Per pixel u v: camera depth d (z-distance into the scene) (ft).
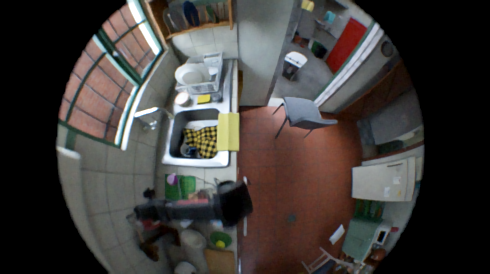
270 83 3.991
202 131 2.779
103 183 0.673
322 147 5.160
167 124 2.300
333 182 4.683
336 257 3.084
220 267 1.470
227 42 2.209
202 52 2.465
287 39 1.959
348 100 3.981
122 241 0.566
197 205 0.693
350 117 4.882
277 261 3.661
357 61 1.690
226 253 1.597
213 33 1.861
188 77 1.986
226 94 2.466
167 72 2.184
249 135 5.331
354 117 4.781
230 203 0.782
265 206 4.550
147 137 1.848
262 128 5.411
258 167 4.978
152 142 2.018
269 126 5.435
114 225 0.592
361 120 5.656
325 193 4.566
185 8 0.759
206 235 1.752
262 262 3.693
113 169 0.934
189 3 0.709
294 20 1.282
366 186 3.067
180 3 0.681
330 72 6.820
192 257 1.562
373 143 5.172
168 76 2.277
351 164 4.869
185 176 2.042
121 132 1.247
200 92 2.424
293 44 7.767
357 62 1.716
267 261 3.703
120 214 0.829
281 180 4.821
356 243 2.197
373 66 1.242
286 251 3.835
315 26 5.452
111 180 0.853
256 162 5.031
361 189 3.394
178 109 2.400
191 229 1.723
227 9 1.159
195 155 2.672
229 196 0.697
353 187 4.072
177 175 2.044
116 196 0.878
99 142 0.676
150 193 1.142
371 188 2.668
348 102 4.145
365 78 2.075
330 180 4.720
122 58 0.729
